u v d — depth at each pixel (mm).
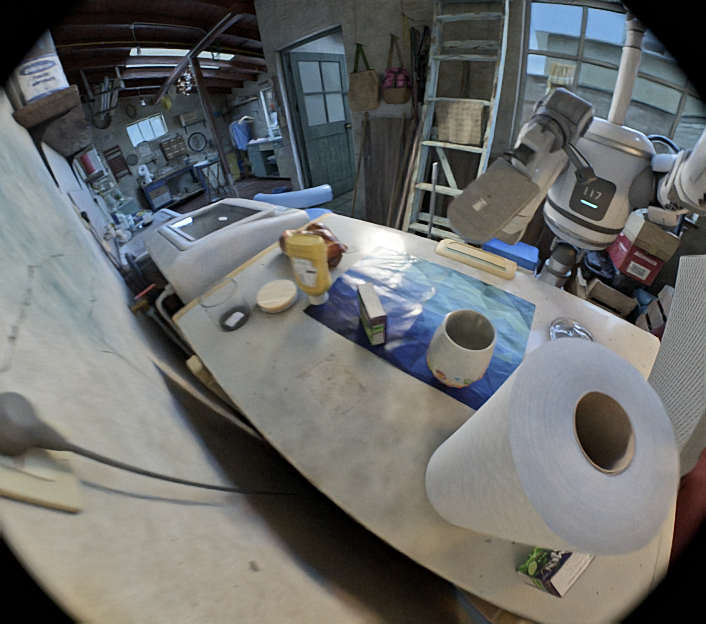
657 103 1382
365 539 641
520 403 98
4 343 84
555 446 79
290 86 2011
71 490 73
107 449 142
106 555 63
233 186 3422
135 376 332
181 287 596
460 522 164
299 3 1155
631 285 830
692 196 120
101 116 2377
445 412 313
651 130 1397
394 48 1185
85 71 1363
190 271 599
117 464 119
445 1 735
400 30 1057
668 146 535
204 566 121
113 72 1708
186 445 315
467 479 128
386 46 1200
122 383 267
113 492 111
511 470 81
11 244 132
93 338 261
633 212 775
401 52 1186
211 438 457
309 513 521
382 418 321
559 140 231
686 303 80
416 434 298
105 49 1085
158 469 194
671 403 78
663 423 64
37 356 120
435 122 1399
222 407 909
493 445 102
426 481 245
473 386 332
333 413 334
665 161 262
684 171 119
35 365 112
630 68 216
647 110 1282
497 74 810
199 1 979
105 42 1015
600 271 966
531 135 243
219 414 744
